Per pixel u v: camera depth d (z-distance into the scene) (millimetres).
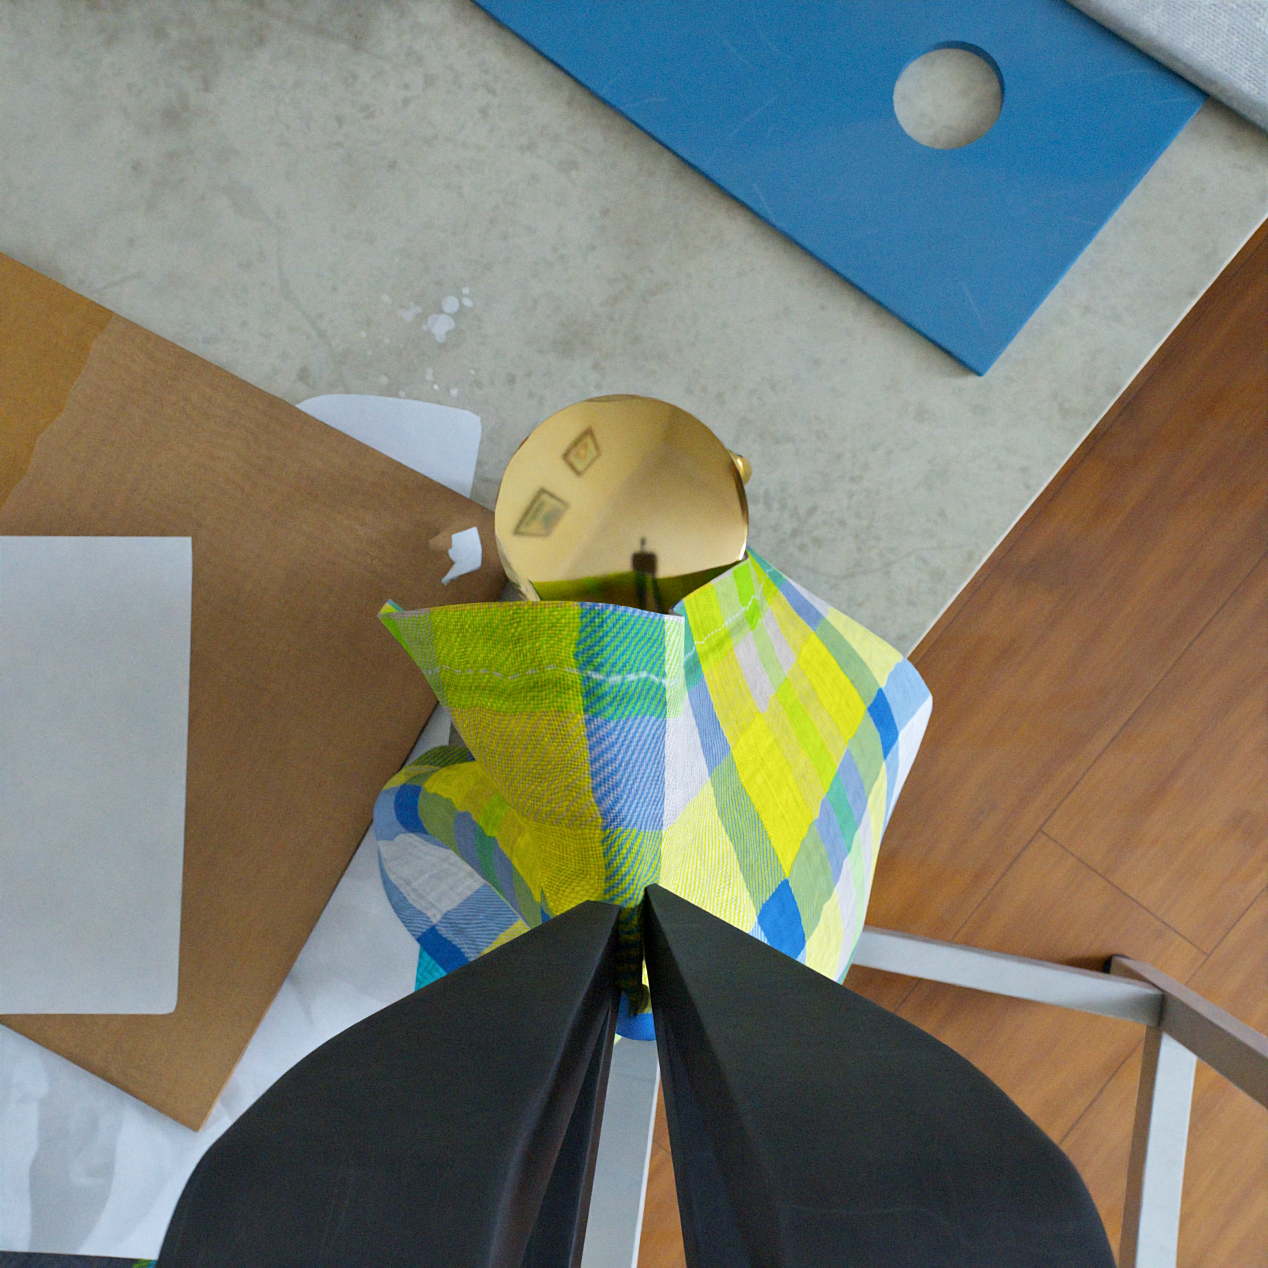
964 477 331
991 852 1061
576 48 340
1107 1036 1047
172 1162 333
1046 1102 1048
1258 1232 1032
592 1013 107
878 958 933
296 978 335
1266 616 1054
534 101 345
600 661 133
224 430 342
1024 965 924
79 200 354
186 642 338
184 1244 65
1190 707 1055
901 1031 89
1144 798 1054
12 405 346
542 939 115
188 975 334
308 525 339
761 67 336
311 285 347
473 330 343
